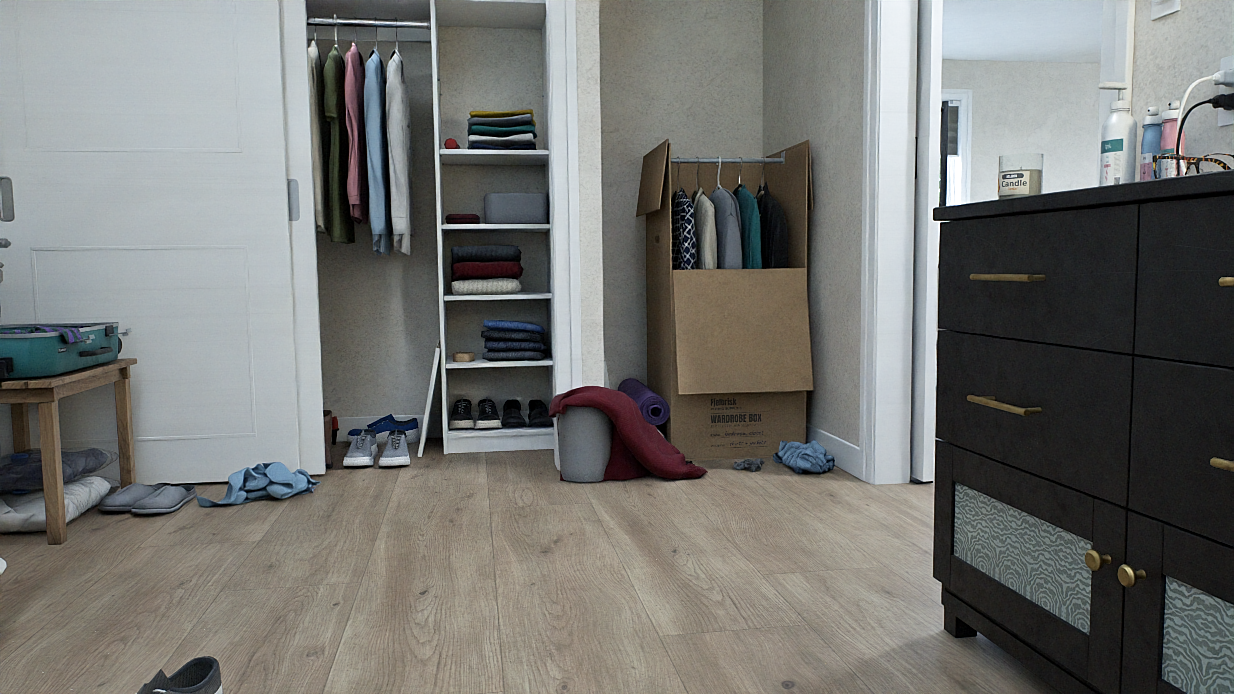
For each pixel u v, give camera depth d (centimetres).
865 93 292.2
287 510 274.0
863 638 175.7
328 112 320.4
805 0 345.8
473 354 359.7
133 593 205.1
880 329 292.4
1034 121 801.3
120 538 247.4
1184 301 113.5
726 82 395.7
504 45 379.6
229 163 298.9
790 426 340.4
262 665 167.0
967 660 165.5
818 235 339.1
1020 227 146.8
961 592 167.8
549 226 352.1
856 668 162.8
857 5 300.2
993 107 794.1
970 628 175.4
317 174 321.5
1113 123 168.9
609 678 160.0
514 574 214.7
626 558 225.4
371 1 339.0
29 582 213.2
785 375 329.1
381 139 325.8
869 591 200.8
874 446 296.0
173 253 298.6
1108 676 129.0
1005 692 153.1
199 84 295.4
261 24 296.7
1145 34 173.6
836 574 212.0
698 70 393.3
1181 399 114.4
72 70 289.1
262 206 301.7
